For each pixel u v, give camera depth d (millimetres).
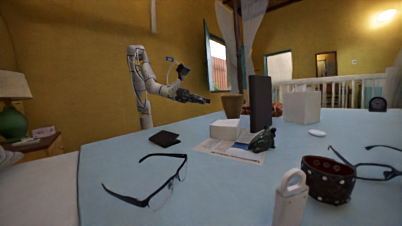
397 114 458
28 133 833
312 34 3029
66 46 1067
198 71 2578
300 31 3223
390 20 1894
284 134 433
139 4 1620
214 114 1000
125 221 145
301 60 3351
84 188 206
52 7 896
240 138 440
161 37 1925
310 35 3069
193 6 2411
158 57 1906
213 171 260
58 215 136
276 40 3731
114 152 386
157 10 1838
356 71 2461
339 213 117
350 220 105
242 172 247
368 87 995
